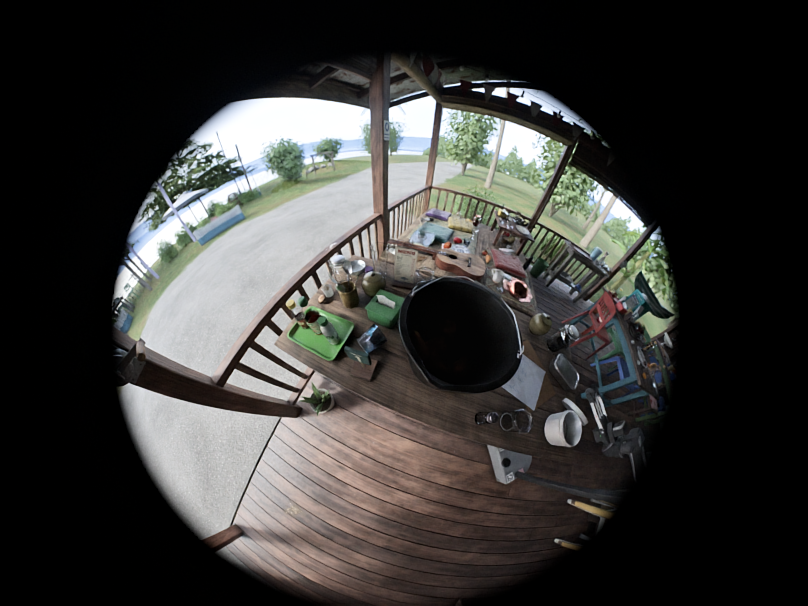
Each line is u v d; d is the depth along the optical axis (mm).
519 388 537
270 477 804
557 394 519
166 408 826
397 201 1379
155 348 1176
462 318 541
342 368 571
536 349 634
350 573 453
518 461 808
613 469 620
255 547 420
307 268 770
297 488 799
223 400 459
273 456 897
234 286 1840
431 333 636
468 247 1627
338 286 544
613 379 1221
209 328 1445
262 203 4598
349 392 1217
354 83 590
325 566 464
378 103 449
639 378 508
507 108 608
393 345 626
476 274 1232
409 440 1051
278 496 736
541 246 2726
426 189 1901
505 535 590
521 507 705
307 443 989
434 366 520
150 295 1928
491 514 716
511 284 1265
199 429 850
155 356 203
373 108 481
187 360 1187
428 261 1428
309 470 886
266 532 537
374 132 627
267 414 750
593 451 819
